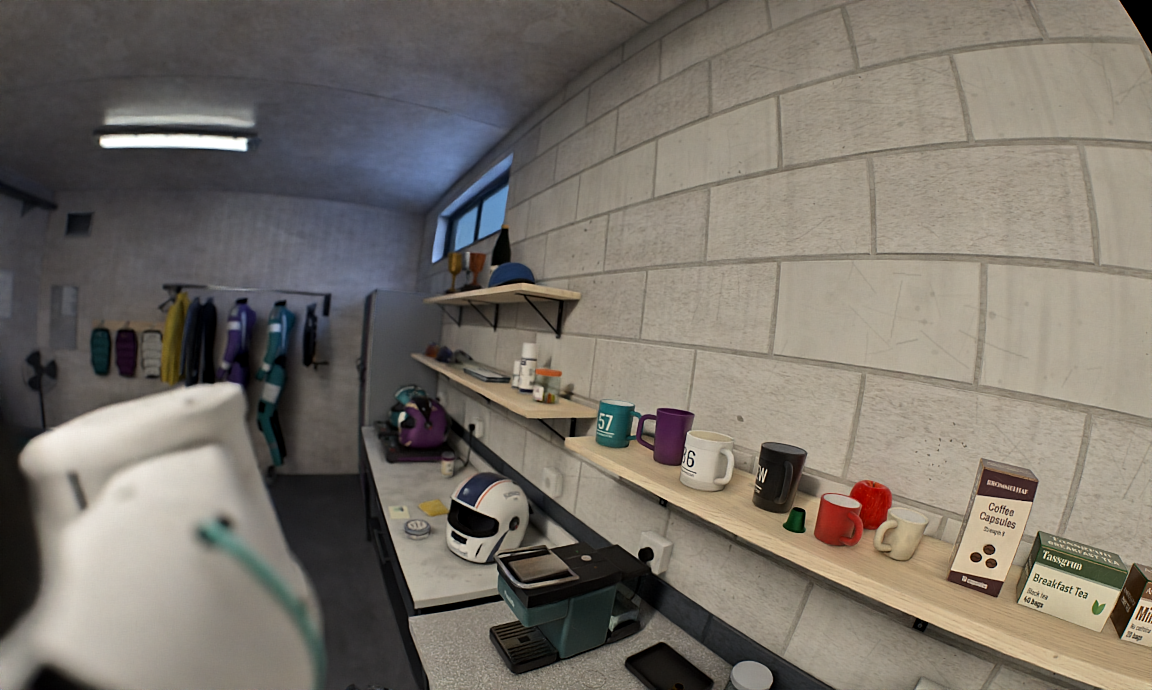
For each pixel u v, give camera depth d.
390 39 1.123
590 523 1.225
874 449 0.542
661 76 0.982
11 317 1.304
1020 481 0.251
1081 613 0.141
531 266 1.643
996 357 0.367
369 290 3.593
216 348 2.882
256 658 0.065
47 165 1.156
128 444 0.101
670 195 0.978
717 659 0.742
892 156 0.487
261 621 0.076
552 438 1.445
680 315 0.948
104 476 0.096
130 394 2.423
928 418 0.464
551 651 0.721
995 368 0.369
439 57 1.270
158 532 0.067
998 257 0.355
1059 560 0.189
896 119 0.464
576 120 1.383
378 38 1.107
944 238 0.430
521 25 1.078
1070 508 0.241
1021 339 0.331
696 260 0.904
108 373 2.265
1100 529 0.188
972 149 0.358
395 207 3.504
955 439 0.421
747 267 0.781
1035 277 0.303
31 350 1.492
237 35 0.886
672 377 0.965
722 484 0.611
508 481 1.261
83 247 1.925
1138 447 0.150
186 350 2.375
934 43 0.354
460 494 1.202
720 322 0.844
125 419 0.105
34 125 0.704
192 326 2.409
